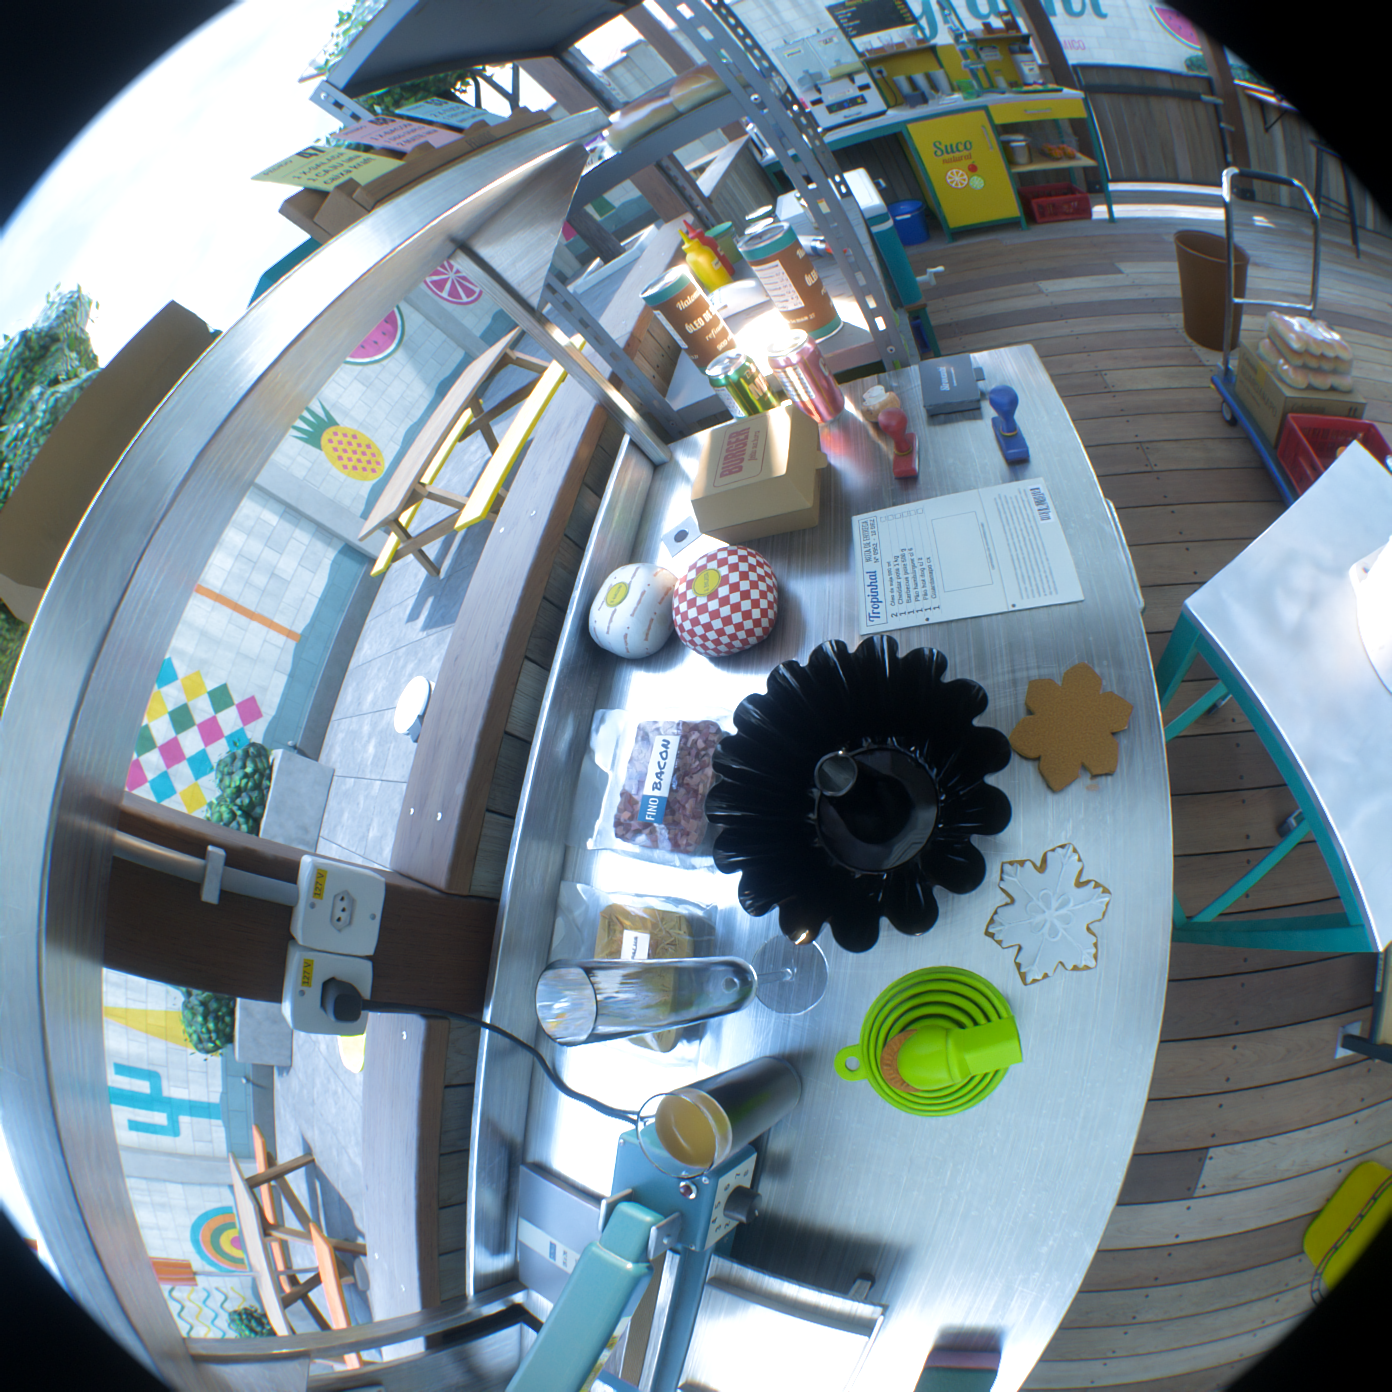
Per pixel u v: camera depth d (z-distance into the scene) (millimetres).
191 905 266
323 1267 1153
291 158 122
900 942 351
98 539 76
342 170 146
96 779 114
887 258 1194
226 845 304
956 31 649
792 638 504
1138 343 1146
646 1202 288
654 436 711
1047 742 331
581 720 604
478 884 536
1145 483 1060
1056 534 379
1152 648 962
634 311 841
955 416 484
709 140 4241
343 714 3830
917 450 488
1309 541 238
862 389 578
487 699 550
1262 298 757
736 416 609
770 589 496
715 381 560
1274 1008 509
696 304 630
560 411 785
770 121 300
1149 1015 225
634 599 561
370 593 4408
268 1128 2644
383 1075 446
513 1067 462
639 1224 256
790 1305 216
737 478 507
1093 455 1183
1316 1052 375
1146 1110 611
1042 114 891
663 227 1164
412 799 577
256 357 113
